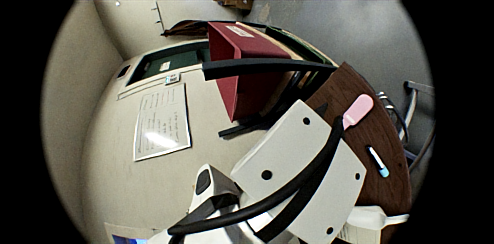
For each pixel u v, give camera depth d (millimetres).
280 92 421
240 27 453
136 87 707
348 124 126
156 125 546
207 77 172
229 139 587
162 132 530
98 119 439
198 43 1391
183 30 1146
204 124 618
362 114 95
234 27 421
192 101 704
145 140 477
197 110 668
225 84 752
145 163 415
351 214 79
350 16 215
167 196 353
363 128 102
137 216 224
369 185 71
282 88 401
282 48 319
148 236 169
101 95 583
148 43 1091
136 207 254
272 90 451
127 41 817
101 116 465
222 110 694
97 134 373
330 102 169
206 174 92
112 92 637
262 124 673
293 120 63
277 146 56
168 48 1215
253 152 56
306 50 589
